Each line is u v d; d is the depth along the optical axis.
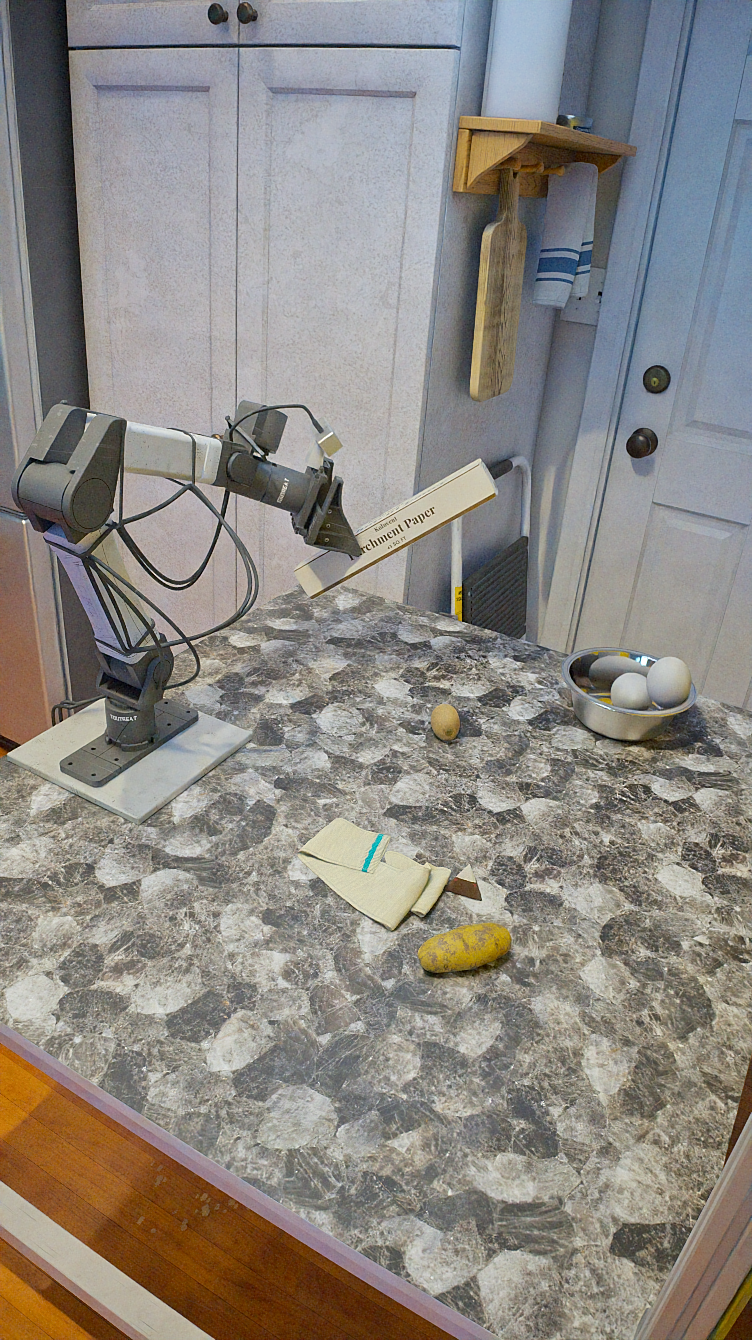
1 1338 1.174
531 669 1.461
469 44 1.297
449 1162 0.718
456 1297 0.626
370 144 1.395
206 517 1.885
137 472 1.004
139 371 1.818
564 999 0.875
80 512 0.917
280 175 1.492
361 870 1.012
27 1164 1.398
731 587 2.029
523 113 1.310
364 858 1.028
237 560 1.881
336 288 1.526
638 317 1.902
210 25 1.435
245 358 1.669
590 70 1.723
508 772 1.205
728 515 1.968
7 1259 1.267
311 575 1.294
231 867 1.005
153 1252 1.297
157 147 1.586
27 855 0.995
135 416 1.872
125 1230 1.322
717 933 0.968
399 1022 0.838
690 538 2.034
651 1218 0.686
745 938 0.963
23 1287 1.236
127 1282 1.061
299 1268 1.295
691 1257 0.474
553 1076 0.797
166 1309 1.038
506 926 0.957
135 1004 0.832
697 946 0.949
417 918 0.958
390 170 1.396
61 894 0.947
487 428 1.818
